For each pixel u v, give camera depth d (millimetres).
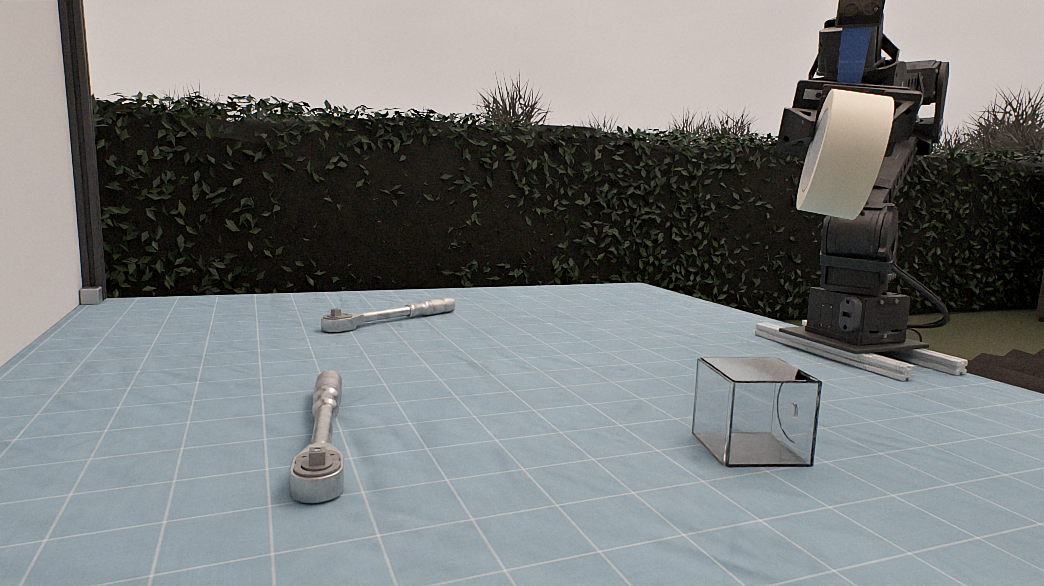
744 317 1234
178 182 3984
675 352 956
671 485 531
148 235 3948
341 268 4374
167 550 420
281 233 4200
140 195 3893
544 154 4730
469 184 4572
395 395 726
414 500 491
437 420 655
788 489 532
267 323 1053
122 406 668
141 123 3920
